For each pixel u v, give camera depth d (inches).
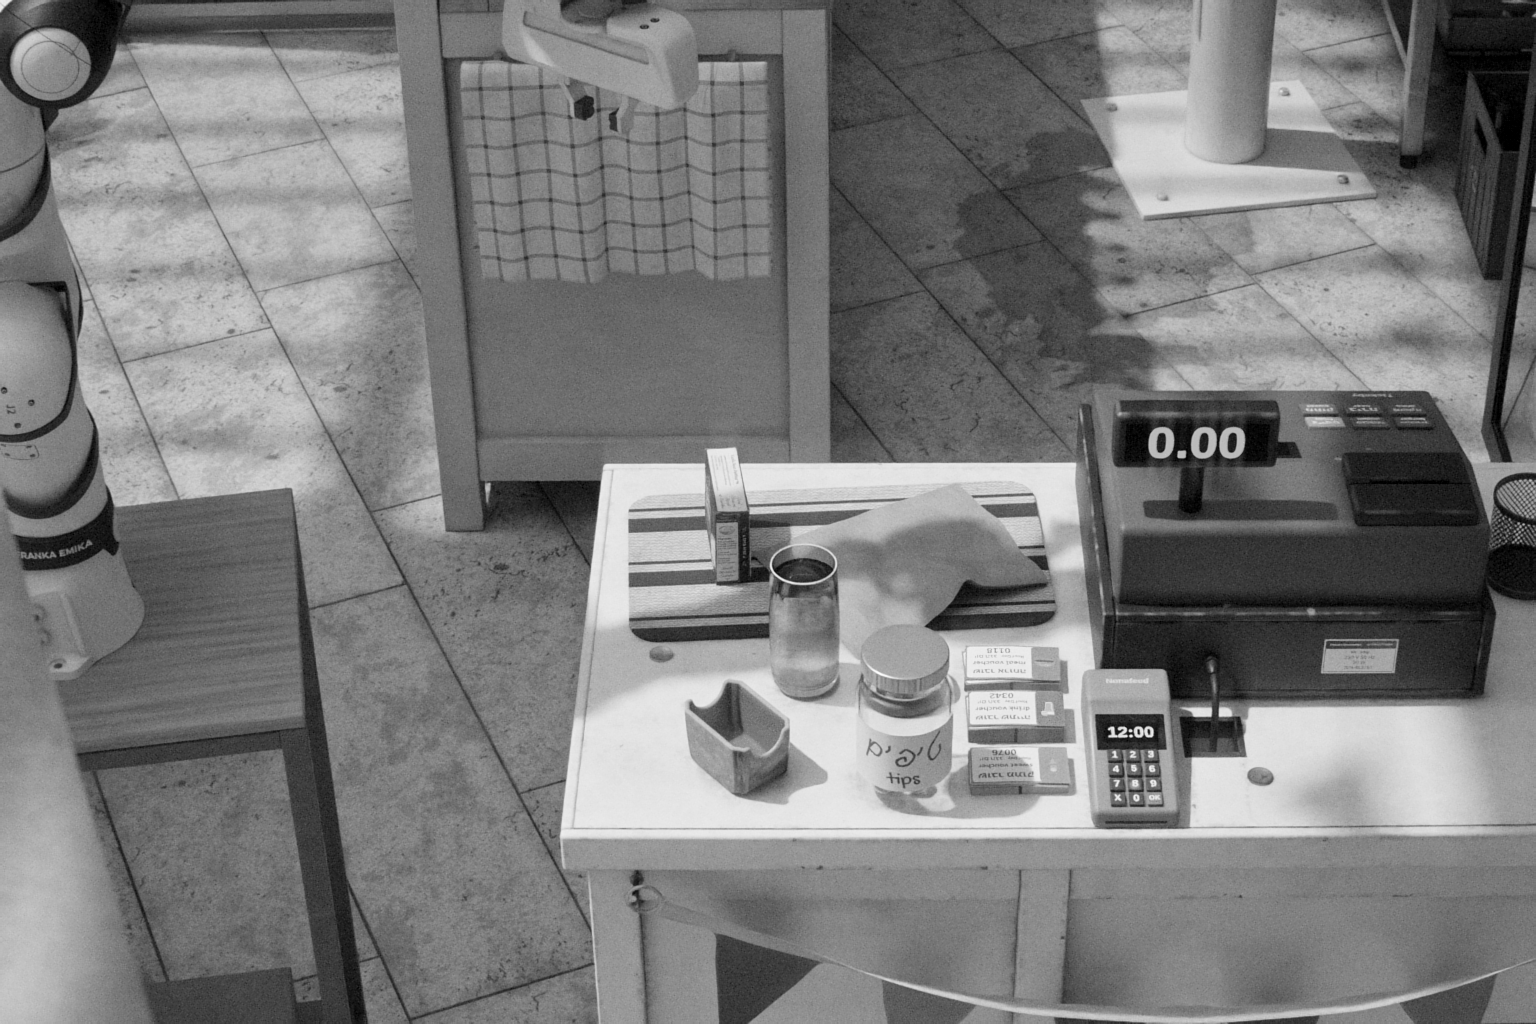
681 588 114.08
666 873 105.05
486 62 155.23
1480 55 206.63
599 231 160.00
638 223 159.67
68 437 105.27
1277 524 104.48
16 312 102.08
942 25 228.71
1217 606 106.10
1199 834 102.35
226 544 116.48
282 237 203.92
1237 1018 106.47
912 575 113.51
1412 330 191.67
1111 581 107.61
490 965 145.51
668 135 156.47
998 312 194.19
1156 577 105.60
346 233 204.17
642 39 99.50
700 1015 109.97
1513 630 111.27
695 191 158.78
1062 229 202.85
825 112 158.44
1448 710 107.49
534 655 165.55
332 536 175.09
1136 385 186.83
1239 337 191.26
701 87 154.74
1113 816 102.34
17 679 30.44
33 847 28.27
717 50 156.57
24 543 107.69
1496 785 104.03
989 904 106.38
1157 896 105.26
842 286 197.16
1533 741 105.95
